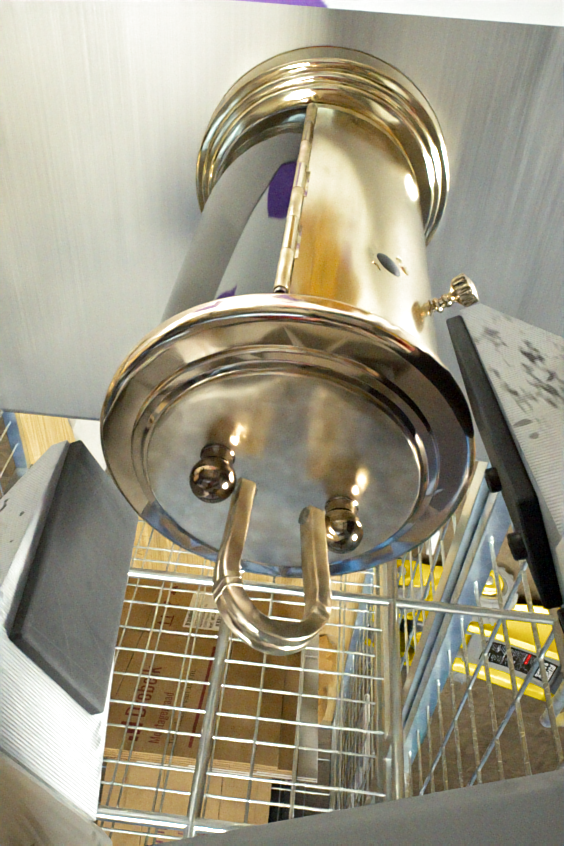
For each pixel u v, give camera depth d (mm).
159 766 964
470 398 91
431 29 152
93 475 102
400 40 154
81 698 85
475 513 646
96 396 229
